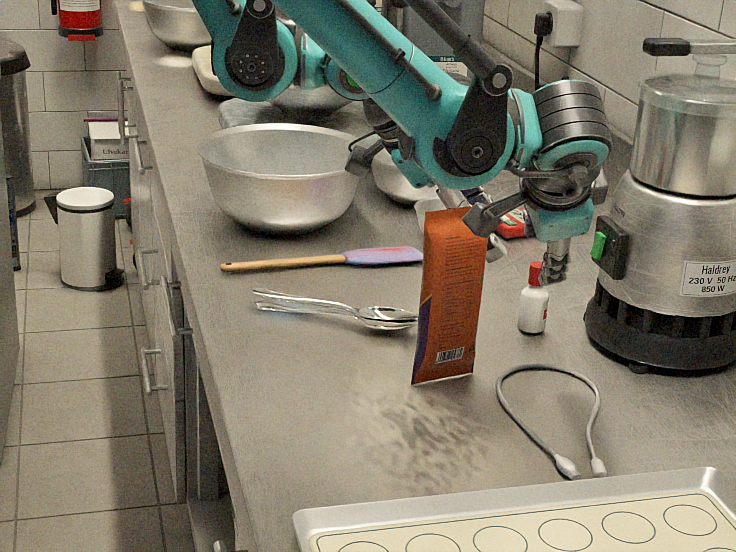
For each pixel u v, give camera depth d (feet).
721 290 4.043
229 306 4.503
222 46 3.617
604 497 3.395
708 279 4.012
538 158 3.159
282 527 3.207
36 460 8.729
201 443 7.168
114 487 8.453
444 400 3.904
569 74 6.460
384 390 3.948
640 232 4.039
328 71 3.660
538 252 5.175
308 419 3.747
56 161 14.096
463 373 4.071
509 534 3.204
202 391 7.024
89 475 8.580
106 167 13.105
